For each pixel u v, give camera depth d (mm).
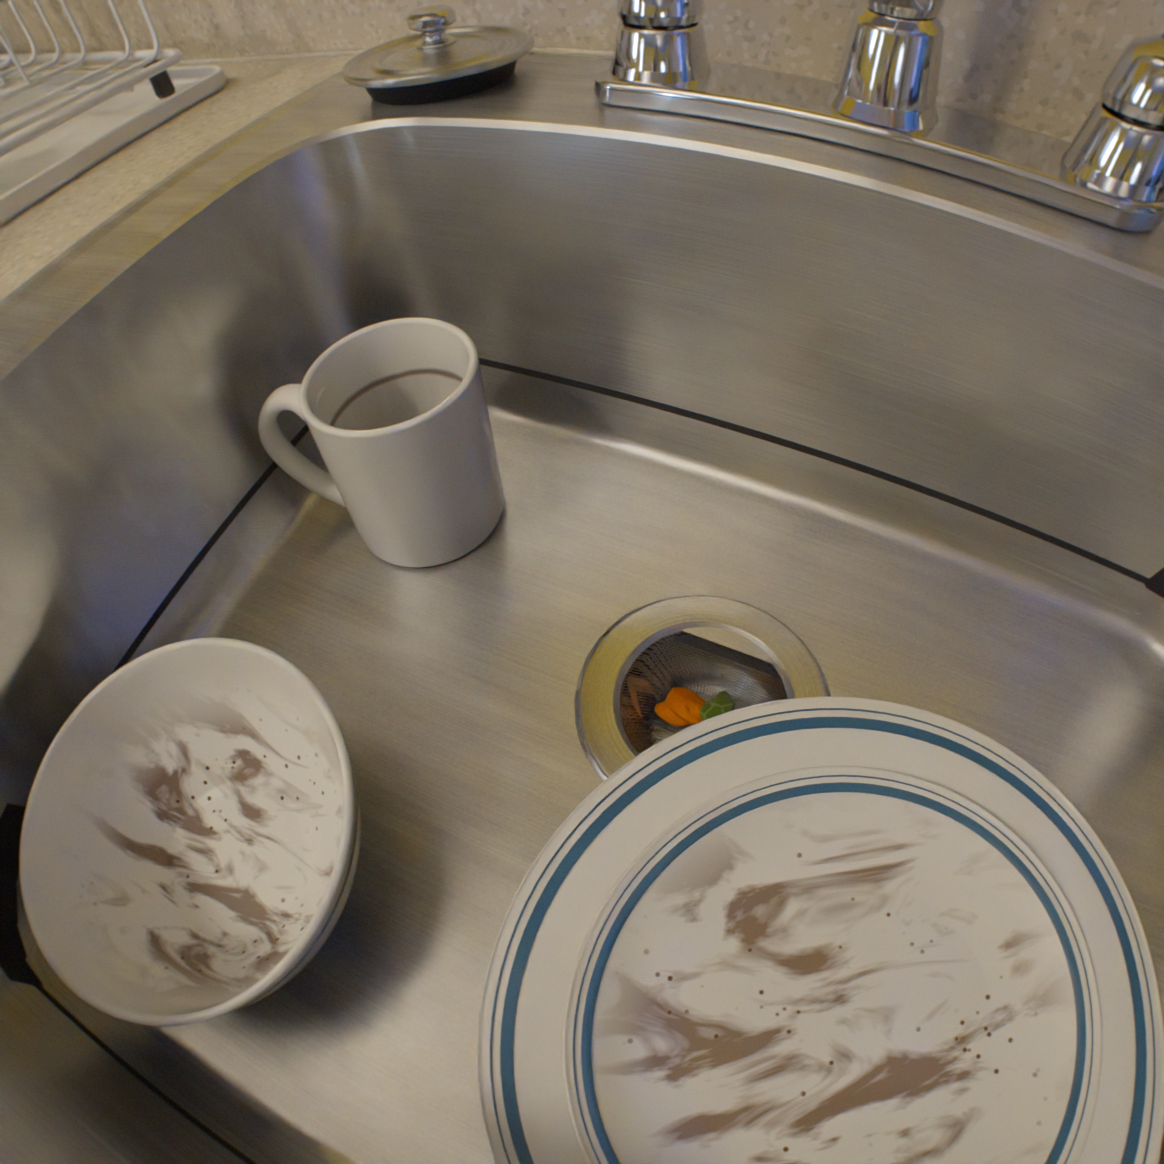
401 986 267
